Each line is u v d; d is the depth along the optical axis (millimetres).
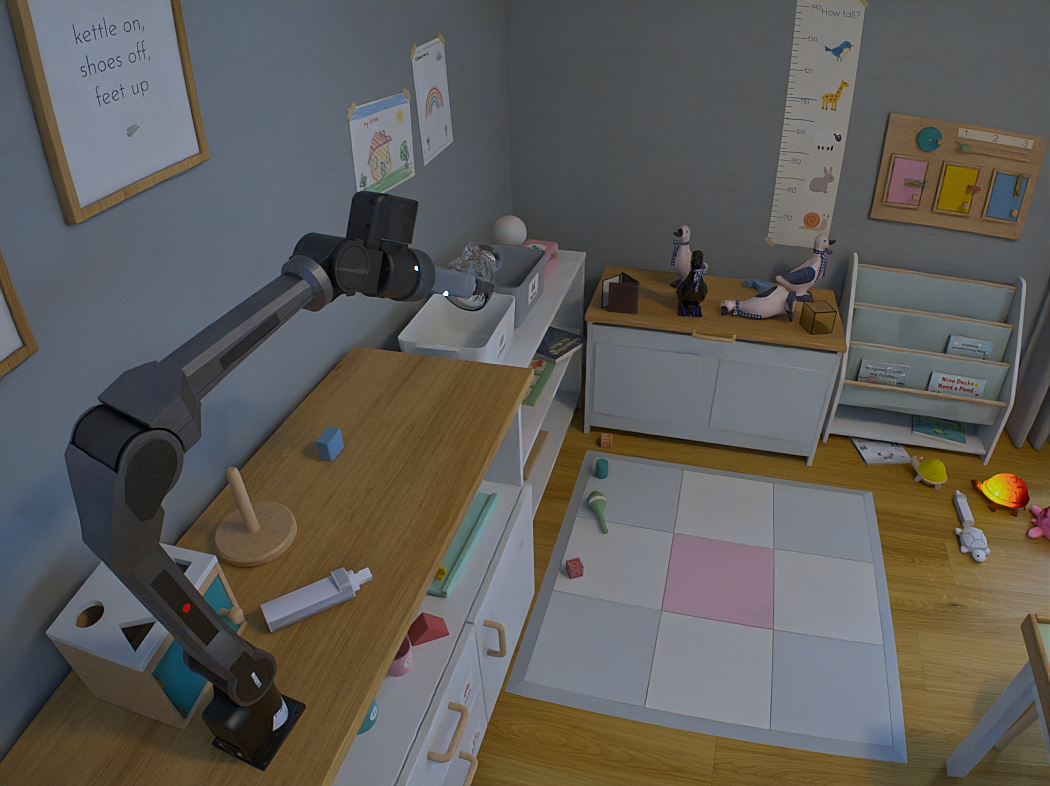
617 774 1388
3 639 682
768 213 2229
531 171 2389
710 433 2253
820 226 2198
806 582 1797
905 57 1809
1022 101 1755
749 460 2252
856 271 2135
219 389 1061
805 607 1726
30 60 598
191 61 863
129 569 491
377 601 876
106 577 734
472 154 2014
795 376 2037
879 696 1483
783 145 2084
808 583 1793
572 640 1684
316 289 609
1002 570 1772
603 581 1842
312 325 1310
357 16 1260
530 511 1541
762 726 1451
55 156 663
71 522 786
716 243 2346
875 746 1377
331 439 1108
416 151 1638
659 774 1381
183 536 978
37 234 680
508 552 1386
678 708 1508
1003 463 2166
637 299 2087
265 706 676
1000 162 1868
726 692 1534
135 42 740
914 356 2130
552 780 1383
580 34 2066
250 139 1030
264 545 938
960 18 1689
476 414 1220
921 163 1946
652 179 2282
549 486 2184
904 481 2124
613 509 2075
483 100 2030
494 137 2183
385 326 1626
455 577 1269
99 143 726
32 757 658
